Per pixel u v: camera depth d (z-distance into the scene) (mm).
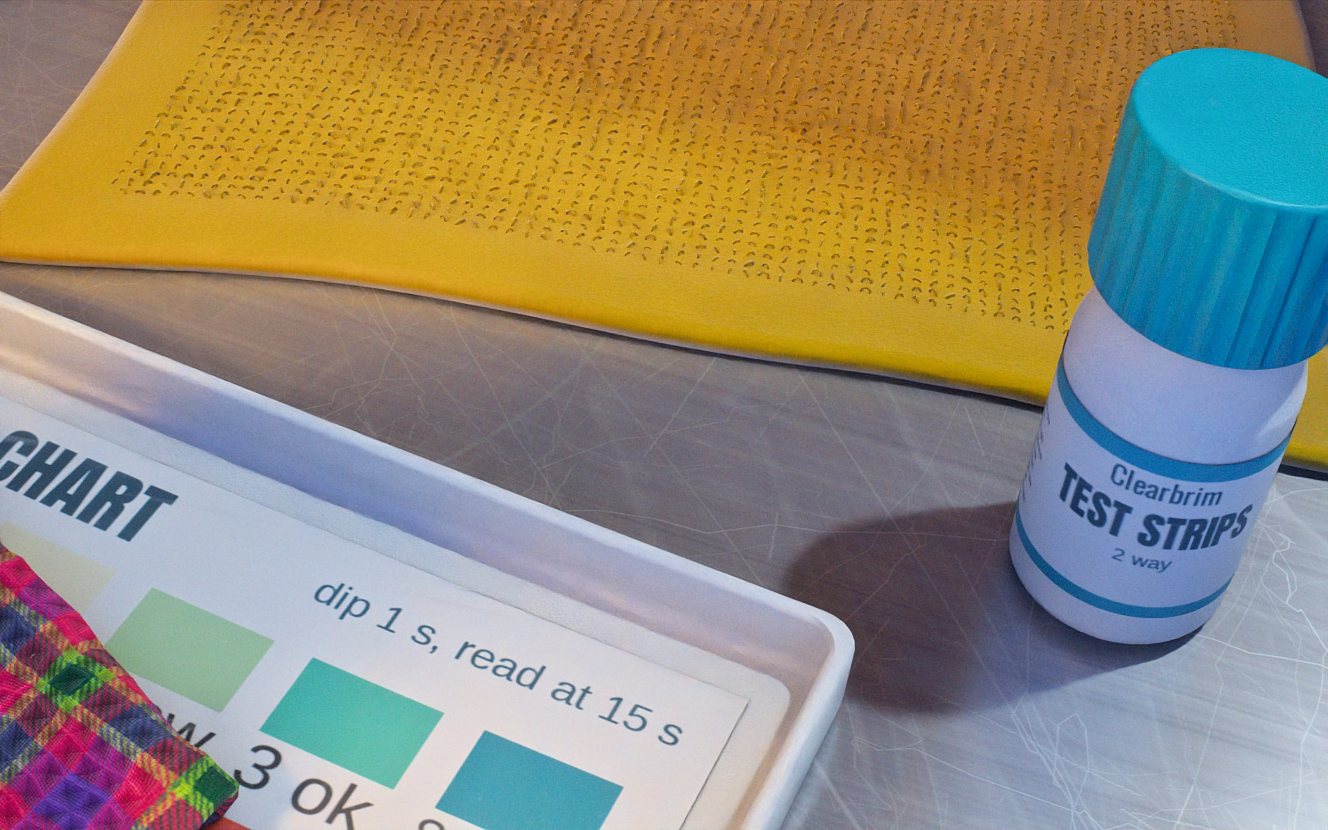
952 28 532
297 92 483
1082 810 354
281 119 475
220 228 441
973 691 372
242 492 386
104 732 328
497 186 461
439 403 415
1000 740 364
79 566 367
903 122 497
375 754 344
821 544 396
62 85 484
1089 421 353
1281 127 324
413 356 424
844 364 431
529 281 437
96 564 368
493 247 445
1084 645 383
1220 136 320
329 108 479
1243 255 315
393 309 435
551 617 371
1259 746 368
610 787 343
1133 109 324
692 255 451
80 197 445
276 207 449
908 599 387
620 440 412
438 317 434
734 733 355
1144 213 324
